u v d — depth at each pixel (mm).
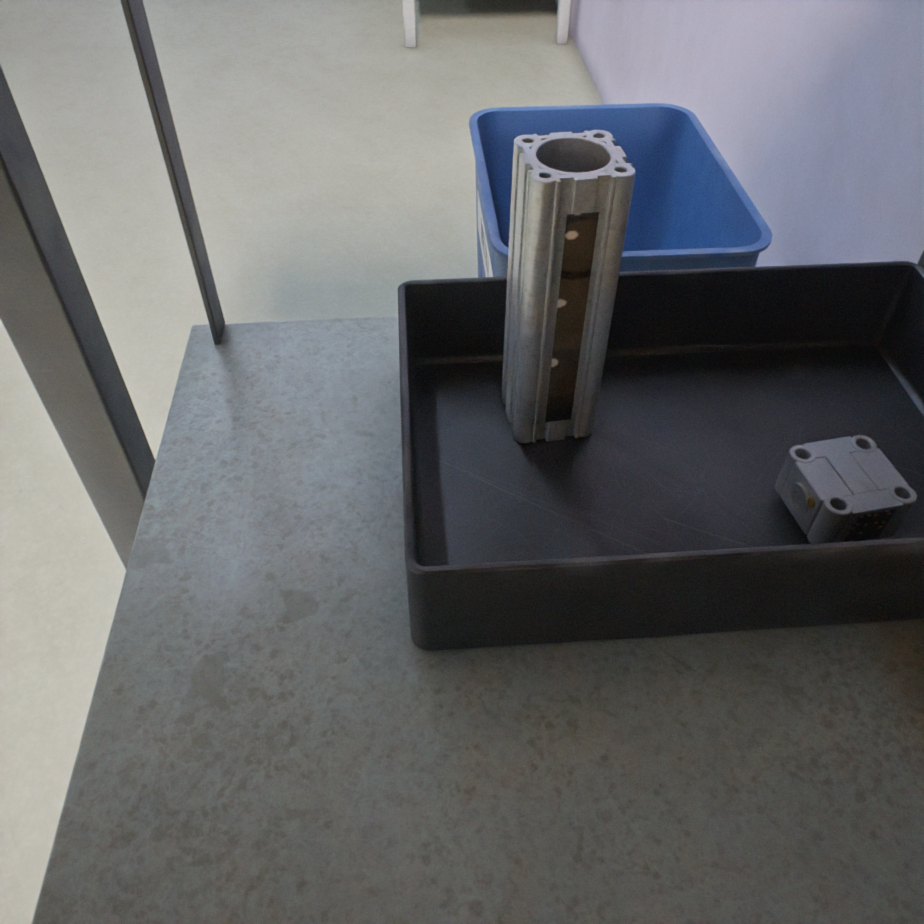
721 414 450
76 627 842
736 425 444
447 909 280
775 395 462
